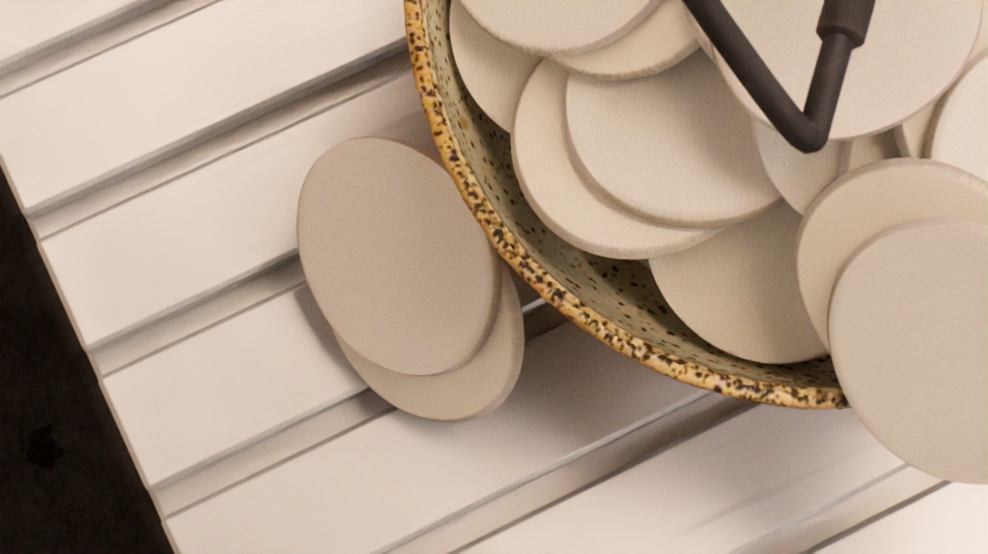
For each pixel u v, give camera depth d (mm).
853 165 606
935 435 601
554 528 687
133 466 1448
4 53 715
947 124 591
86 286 698
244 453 700
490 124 667
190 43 719
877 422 608
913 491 708
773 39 598
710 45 609
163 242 703
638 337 627
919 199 588
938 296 588
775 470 695
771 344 637
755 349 638
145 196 706
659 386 700
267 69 718
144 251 702
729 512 691
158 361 694
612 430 696
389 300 671
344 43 721
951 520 694
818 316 612
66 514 1439
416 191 655
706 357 639
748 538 690
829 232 603
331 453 690
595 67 630
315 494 686
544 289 619
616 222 627
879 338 600
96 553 1434
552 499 701
